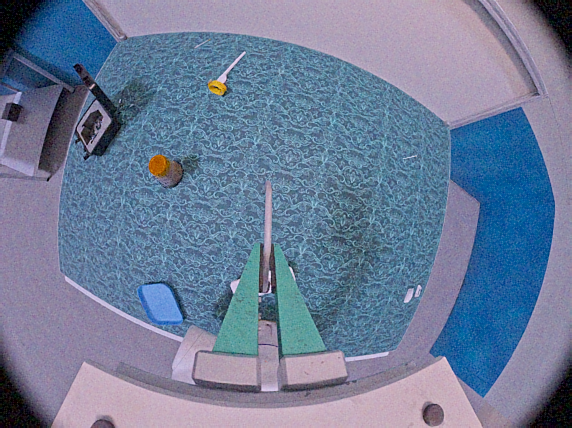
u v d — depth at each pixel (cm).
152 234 52.8
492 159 87.3
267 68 55.0
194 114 52.7
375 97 61.4
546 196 66.8
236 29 49.6
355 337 65.8
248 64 53.9
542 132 33.8
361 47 48.4
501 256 129.4
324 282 61.9
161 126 51.1
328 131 59.3
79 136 38.5
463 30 20.8
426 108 65.9
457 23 20.0
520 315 78.3
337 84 59.0
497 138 65.6
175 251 54.3
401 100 63.4
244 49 53.1
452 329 166.6
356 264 63.2
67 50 43.8
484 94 36.6
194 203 54.6
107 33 46.2
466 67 32.0
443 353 159.7
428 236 68.4
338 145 60.1
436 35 28.1
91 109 38.8
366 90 60.7
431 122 66.5
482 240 166.8
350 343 65.7
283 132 57.3
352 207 61.8
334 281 62.4
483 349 104.6
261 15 41.7
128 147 49.3
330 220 60.9
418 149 65.4
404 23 30.1
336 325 63.9
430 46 33.5
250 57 53.8
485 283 143.1
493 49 19.2
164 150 51.9
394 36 37.0
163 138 51.6
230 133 55.0
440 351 166.6
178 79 50.4
